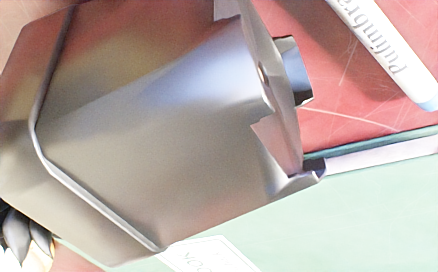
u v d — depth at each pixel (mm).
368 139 250
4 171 147
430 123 236
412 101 211
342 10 175
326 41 203
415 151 237
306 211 272
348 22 180
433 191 245
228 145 143
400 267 316
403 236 283
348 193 254
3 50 226
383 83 218
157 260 346
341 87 223
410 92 204
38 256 364
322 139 254
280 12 194
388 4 186
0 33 218
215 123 136
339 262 319
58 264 425
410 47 201
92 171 150
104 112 139
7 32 217
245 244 312
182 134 139
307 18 195
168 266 352
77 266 424
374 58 208
